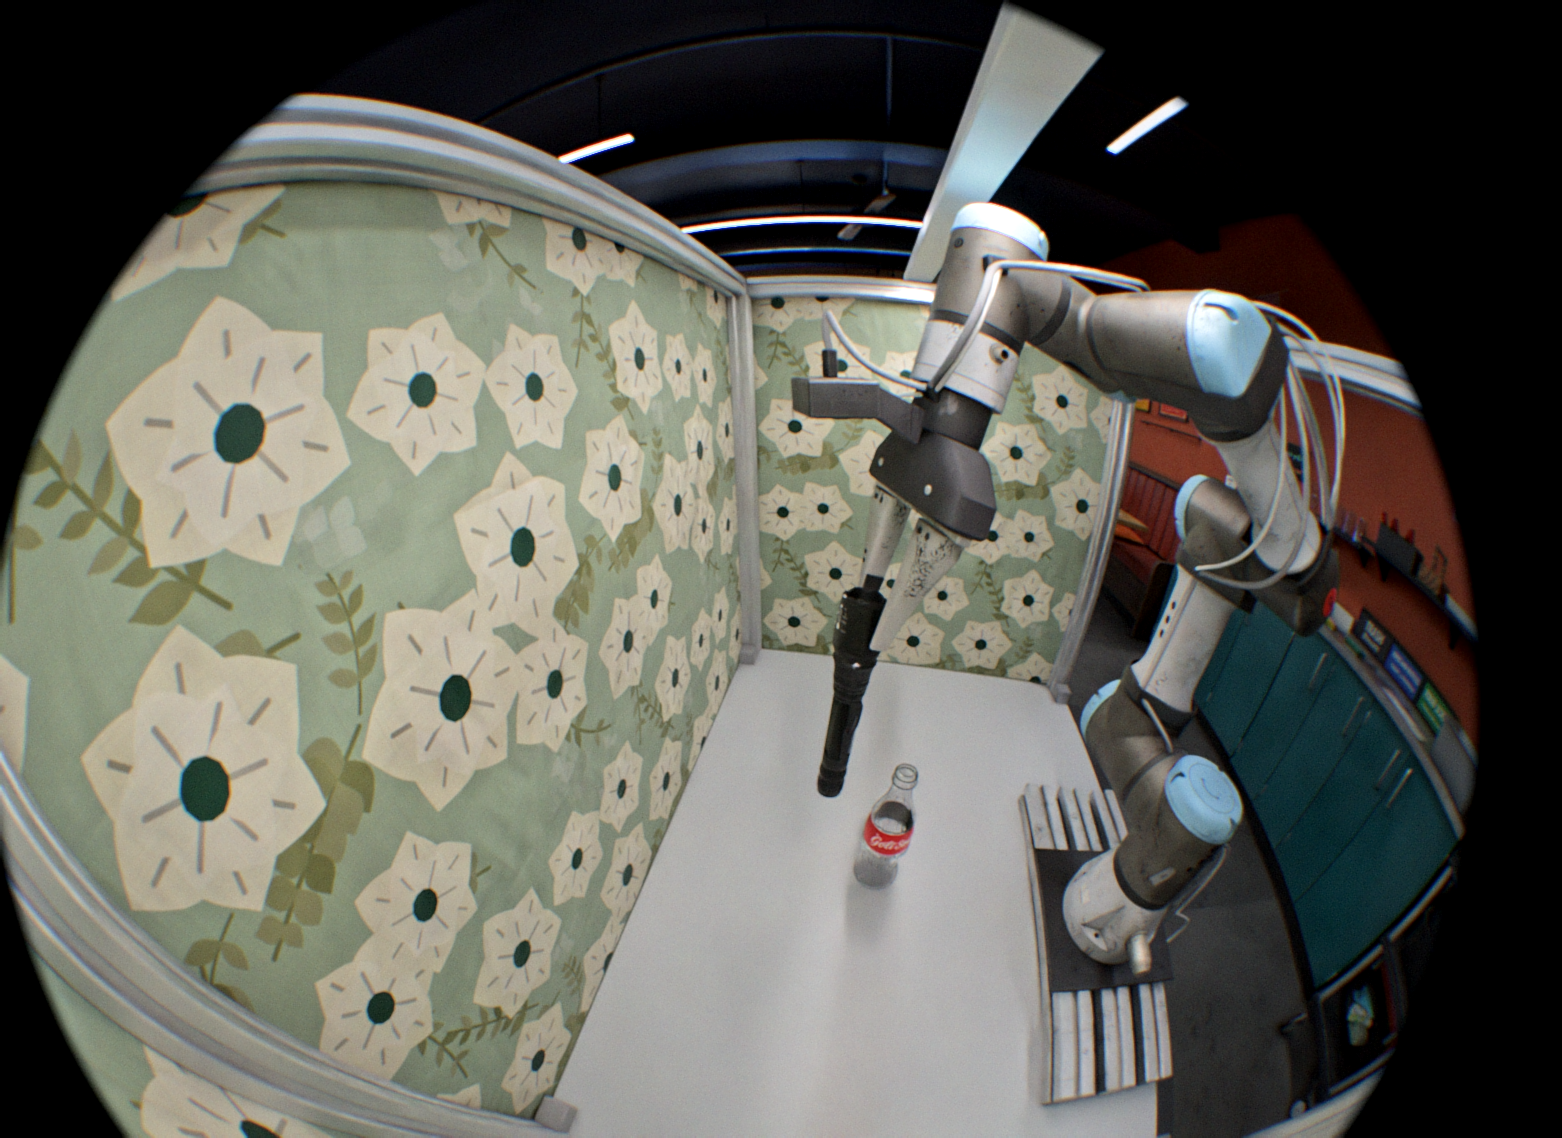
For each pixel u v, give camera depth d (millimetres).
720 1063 351
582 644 344
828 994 402
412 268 111
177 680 72
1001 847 518
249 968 89
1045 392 485
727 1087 331
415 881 194
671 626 518
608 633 381
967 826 551
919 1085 312
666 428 421
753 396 614
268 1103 58
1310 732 792
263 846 108
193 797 78
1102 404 457
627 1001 403
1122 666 2141
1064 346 179
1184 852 248
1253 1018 552
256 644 105
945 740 680
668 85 803
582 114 956
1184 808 248
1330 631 674
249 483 86
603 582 361
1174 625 272
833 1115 301
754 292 493
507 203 134
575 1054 353
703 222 2273
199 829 79
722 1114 309
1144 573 2225
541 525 271
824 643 862
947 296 181
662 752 538
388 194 71
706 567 611
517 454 232
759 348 571
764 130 1274
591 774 380
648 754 498
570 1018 355
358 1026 138
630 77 685
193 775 79
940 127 981
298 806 127
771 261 4195
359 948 151
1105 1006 295
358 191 57
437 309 138
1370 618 542
